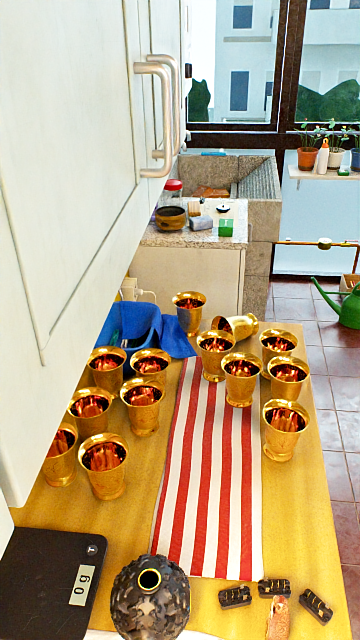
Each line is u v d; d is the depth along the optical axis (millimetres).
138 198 506
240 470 930
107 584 756
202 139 2904
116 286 431
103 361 1113
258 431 1013
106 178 380
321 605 711
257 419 1041
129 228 471
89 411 1010
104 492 870
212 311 1994
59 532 812
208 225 1904
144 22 492
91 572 754
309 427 1022
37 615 703
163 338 1250
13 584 741
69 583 741
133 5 441
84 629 687
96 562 768
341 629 698
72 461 895
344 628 699
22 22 225
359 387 2439
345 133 2727
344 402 2352
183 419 1042
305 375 1022
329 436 2174
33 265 245
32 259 243
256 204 2262
